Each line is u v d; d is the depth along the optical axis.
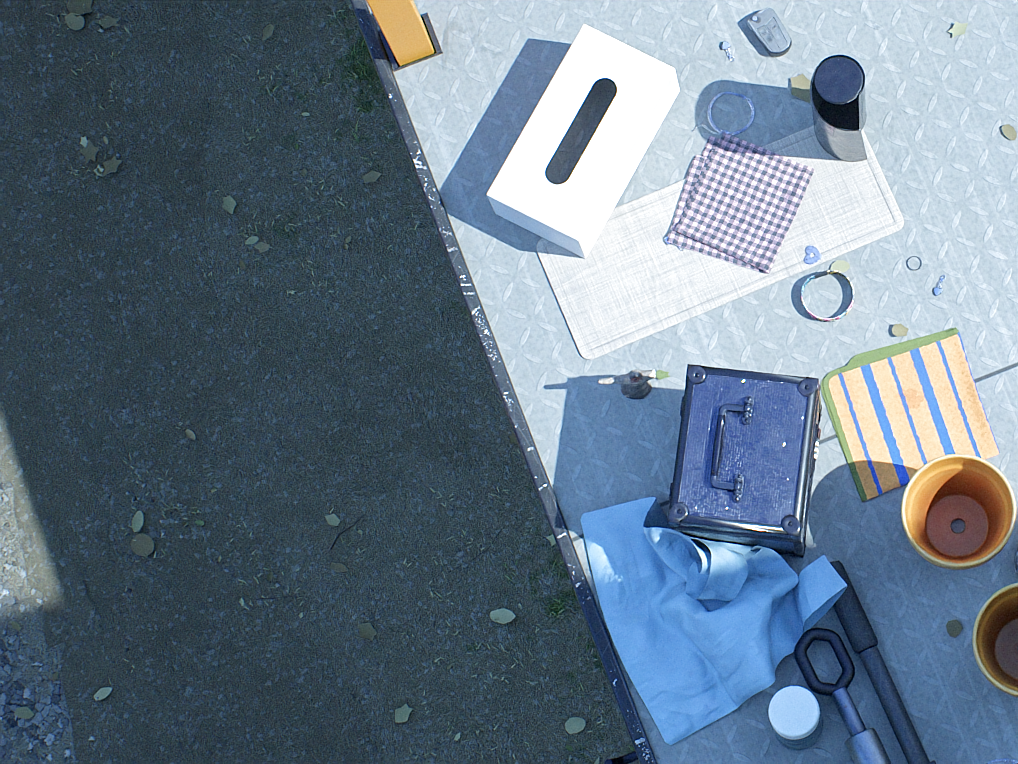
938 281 3.955
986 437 3.899
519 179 3.894
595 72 3.929
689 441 3.724
